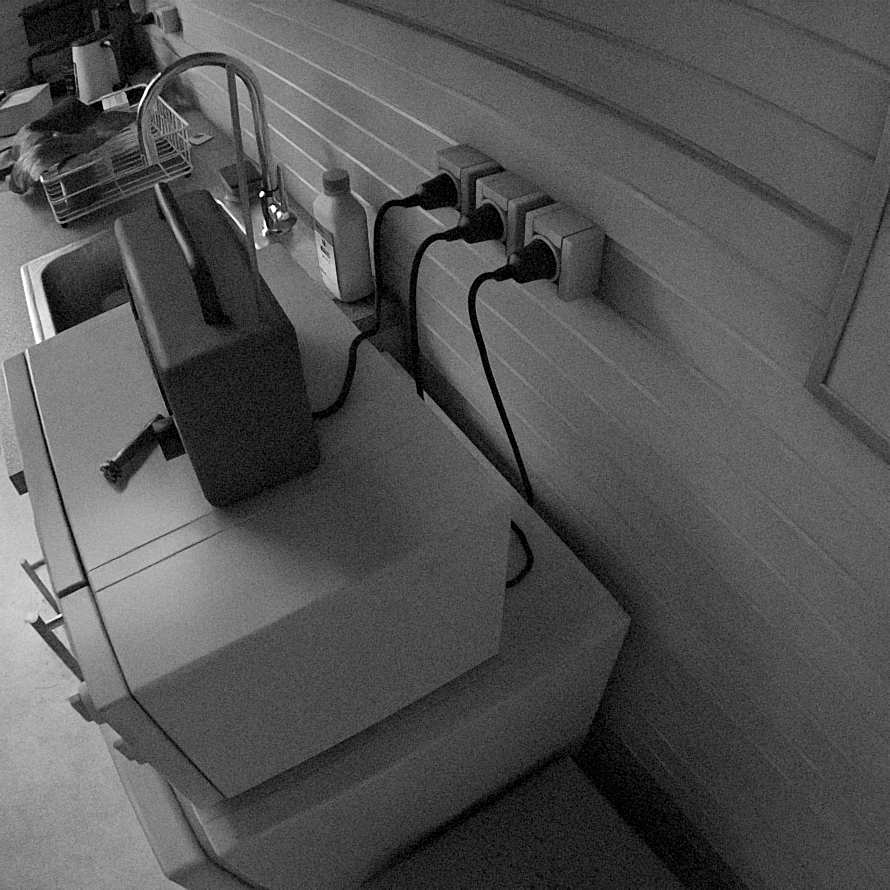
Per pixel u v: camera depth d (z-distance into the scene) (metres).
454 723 0.736
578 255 0.649
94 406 0.669
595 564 0.934
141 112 0.976
